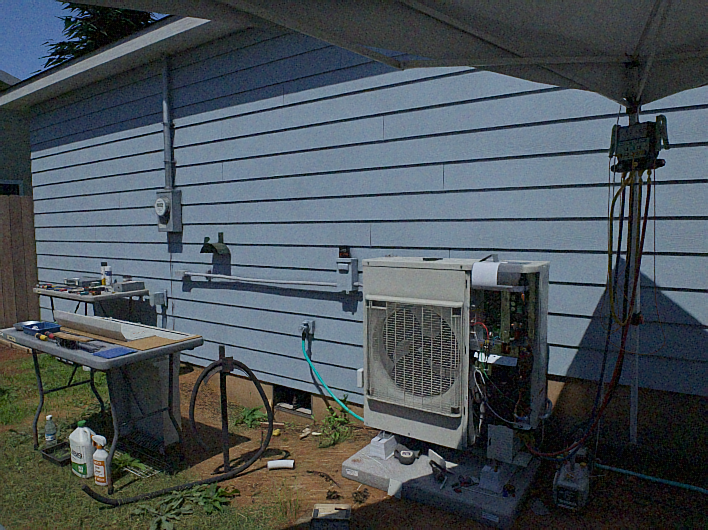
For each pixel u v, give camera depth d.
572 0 1.624
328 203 3.549
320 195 3.575
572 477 2.167
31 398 3.803
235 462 2.776
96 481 2.507
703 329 2.324
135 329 2.869
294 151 3.694
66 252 5.836
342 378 3.601
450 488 2.329
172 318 4.726
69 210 5.711
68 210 5.725
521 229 2.787
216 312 4.342
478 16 1.602
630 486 2.319
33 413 3.452
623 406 2.568
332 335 3.618
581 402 2.690
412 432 2.632
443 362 2.587
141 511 2.237
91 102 5.271
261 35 3.781
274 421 3.948
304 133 3.622
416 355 2.670
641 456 2.357
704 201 2.277
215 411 3.918
